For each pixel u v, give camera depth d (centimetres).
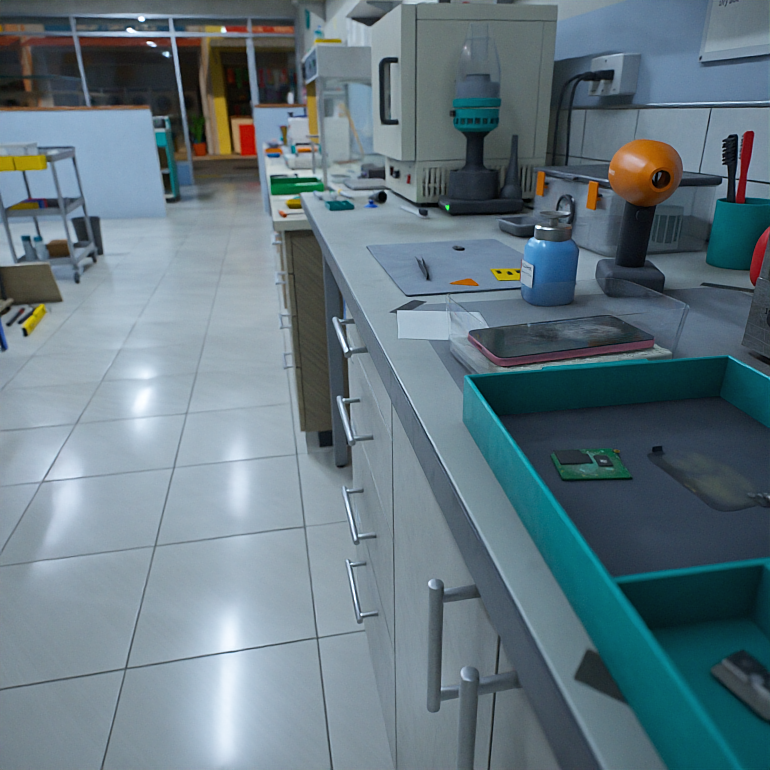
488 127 121.4
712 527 31.1
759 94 87.4
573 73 137.9
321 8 576.0
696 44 98.9
